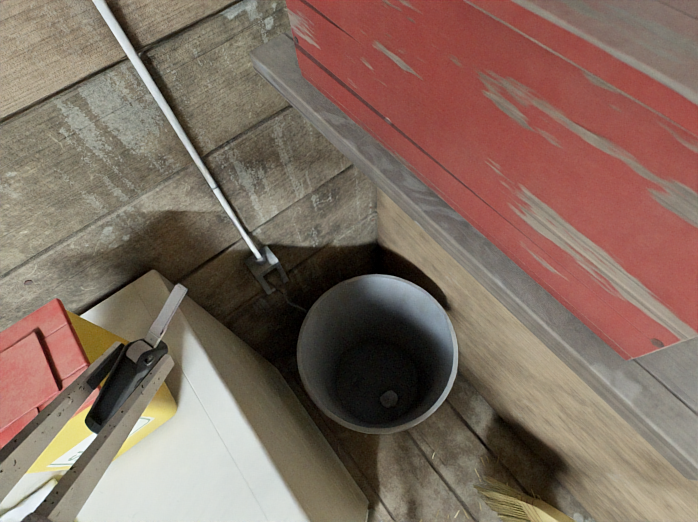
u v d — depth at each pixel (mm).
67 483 192
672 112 126
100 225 534
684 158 143
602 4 140
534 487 1166
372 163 323
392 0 216
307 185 765
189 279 743
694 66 123
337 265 1130
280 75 379
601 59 134
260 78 529
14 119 390
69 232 513
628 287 202
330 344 1183
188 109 495
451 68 210
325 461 888
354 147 332
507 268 274
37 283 537
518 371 927
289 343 1356
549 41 145
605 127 161
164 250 645
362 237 1100
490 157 228
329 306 1019
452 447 1229
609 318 228
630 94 133
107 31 381
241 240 762
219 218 674
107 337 449
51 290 560
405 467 1214
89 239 539
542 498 1153
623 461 778
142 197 546
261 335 1144
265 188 693
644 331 211
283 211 784
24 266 508
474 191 260
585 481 1000
